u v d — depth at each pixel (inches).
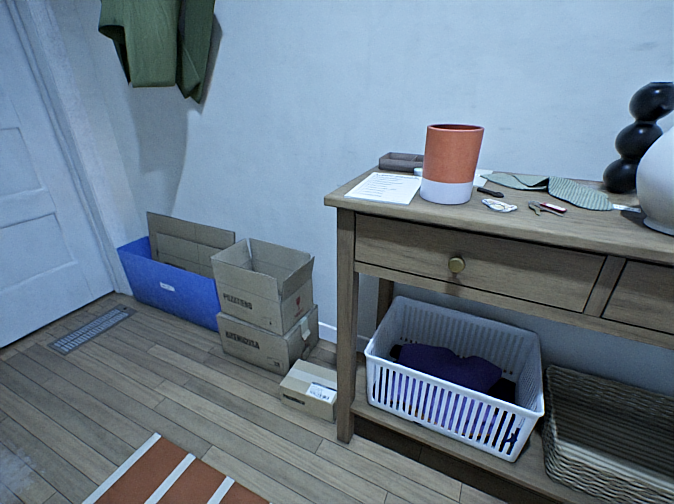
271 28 38.83
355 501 35.02
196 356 53.39
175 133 52.66
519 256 22.37
